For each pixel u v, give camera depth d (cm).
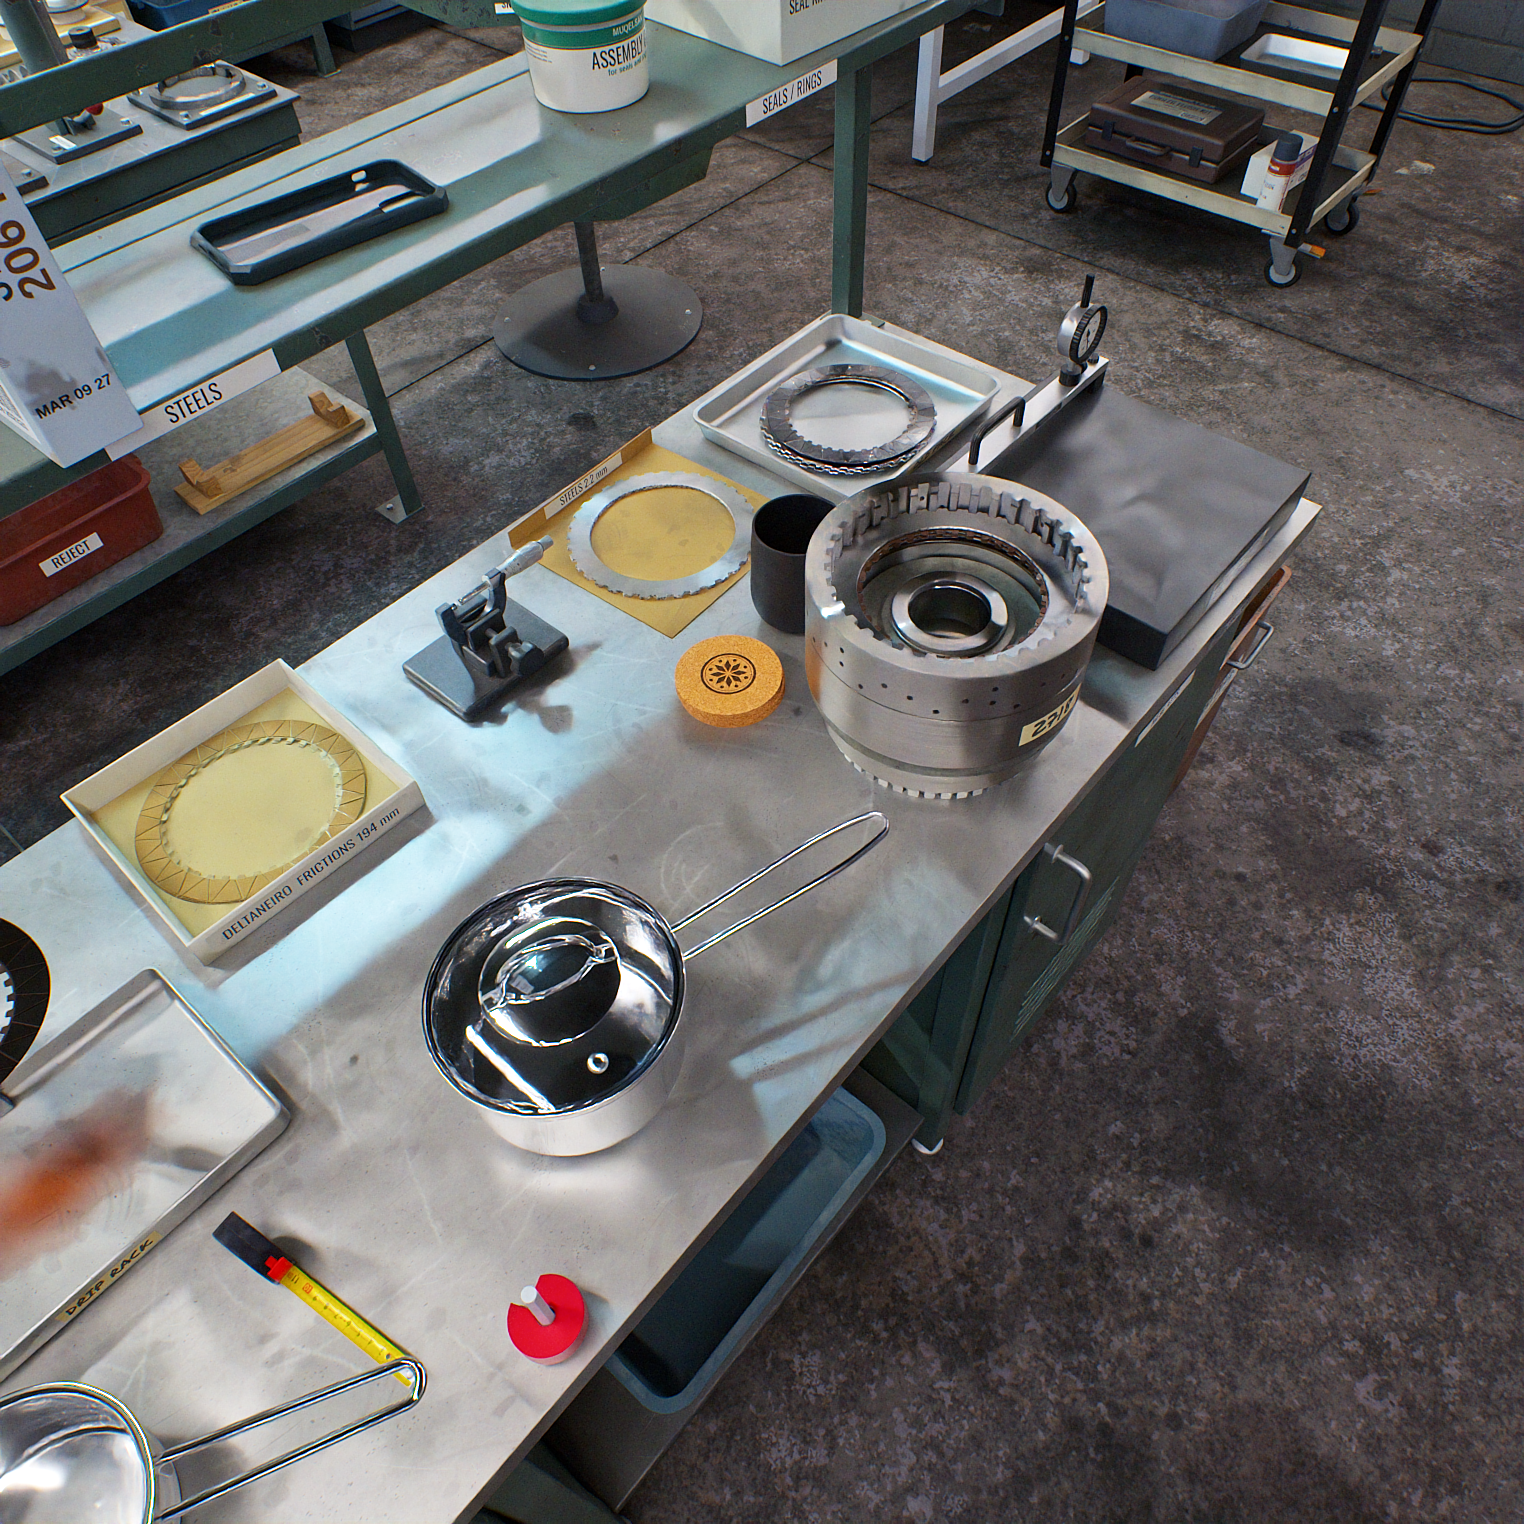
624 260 333.3
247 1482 60.7
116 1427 68.4
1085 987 183.7
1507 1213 160.2
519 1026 71.9
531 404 289.2
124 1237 76.0
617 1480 132.1
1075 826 113.2
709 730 102.8
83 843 96.8
